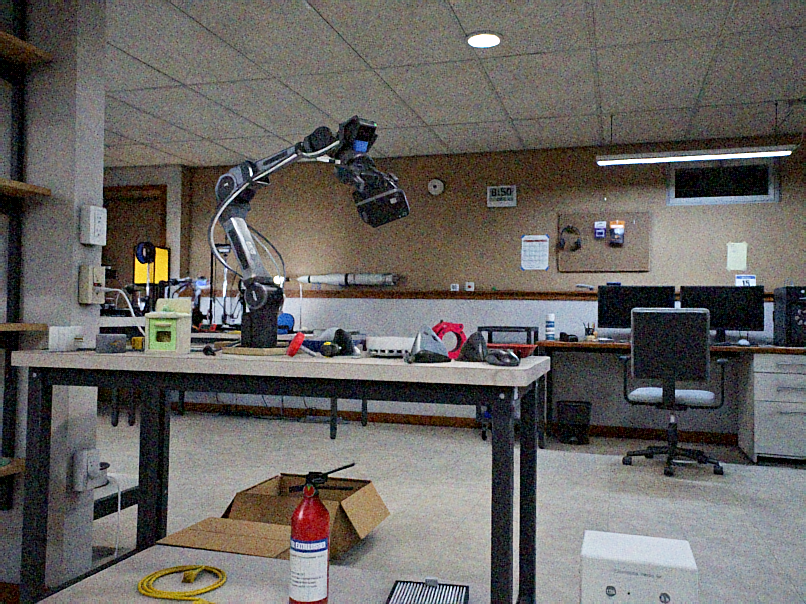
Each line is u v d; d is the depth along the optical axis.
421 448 4.882
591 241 5.718
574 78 4.170
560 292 5.624
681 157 4.730
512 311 5.759
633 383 5.476
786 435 4.523
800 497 3.729
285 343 1.975
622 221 5.607
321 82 4.303
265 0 3.211
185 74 4.213
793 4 3.200
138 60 3.990
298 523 1.577
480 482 3.900
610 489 3.799
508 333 5.763
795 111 4.789
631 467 4.381
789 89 4.343
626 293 5.274
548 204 5.849
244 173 1.712
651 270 5.604
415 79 4.221
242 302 5.670
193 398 6.589
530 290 5.871
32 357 1.653
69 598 1.703
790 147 4.532
